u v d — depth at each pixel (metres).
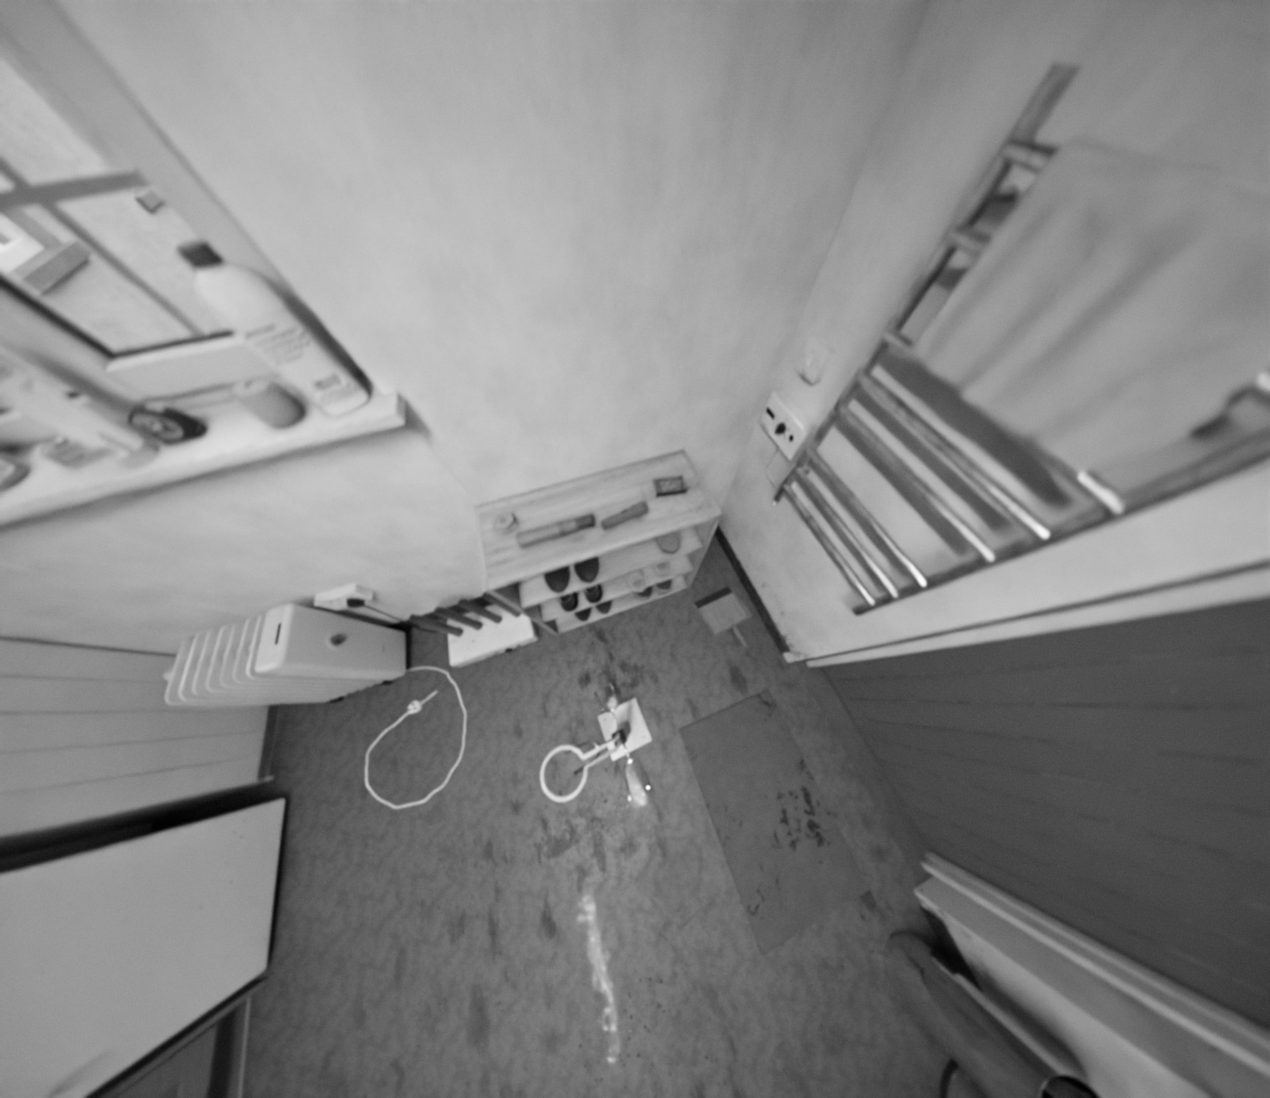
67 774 0.762
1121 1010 0.605
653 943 1.019
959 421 0.547
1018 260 0.356
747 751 1.286
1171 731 0.498
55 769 0.747
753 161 0.499
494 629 1.433
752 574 1.536
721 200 0.530
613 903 1.066
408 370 0.585
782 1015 0.939
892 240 0.552
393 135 0.361
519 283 0.532
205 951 0.834
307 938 1.005
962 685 0.832
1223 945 0.496
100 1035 0.632
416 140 0.370
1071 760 0.645
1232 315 0.253
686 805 1.205
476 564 1.260
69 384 0.489
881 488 0.735
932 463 0.612
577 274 0.551
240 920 0.926
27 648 0.764
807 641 1.253
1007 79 0.373
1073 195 0.308
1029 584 0.523
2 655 0.724
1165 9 0.269
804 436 0.864
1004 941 0.819
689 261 0.595
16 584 0.642
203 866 0.893
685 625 1.555
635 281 0.593
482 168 0.409
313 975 0.963
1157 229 0.273
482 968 0.984
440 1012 0.933
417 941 1.011
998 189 0.377
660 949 1.012
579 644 1.505
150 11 0.253
